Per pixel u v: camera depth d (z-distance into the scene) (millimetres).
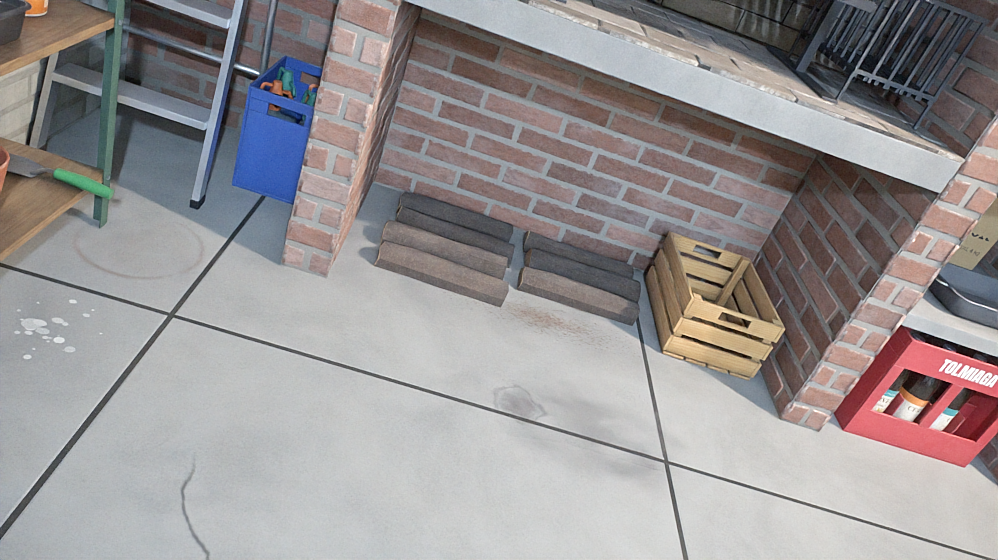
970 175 1665
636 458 1702
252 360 1555
